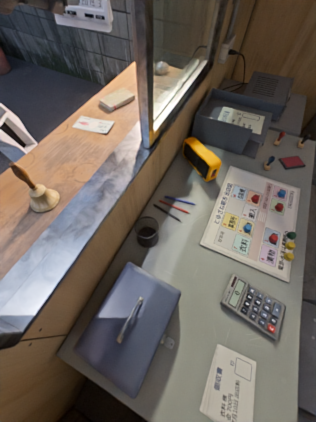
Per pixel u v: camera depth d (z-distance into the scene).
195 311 0.621
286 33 1.437
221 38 0.927
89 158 0.683
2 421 0.454
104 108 0.838
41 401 0.612
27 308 0.385
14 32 2.683
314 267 1.412
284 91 1.150
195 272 0.684
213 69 1.019
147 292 0.567
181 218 0.796
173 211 0.812
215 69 1.062
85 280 0.560
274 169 0.940
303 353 0.787
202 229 0.771
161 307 0.547
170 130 0.750
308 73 1.546
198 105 1.019
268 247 0.728
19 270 0.440
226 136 0.939
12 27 2.640
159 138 0.649
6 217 0.558
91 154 0.693
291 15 1.369
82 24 0.459
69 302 0.520
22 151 0.938
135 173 0.569
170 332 0.591
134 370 0.476
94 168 0.659
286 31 1.430
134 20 0.394
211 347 0.573
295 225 0.777
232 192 0.859
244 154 0.978
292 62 1.535
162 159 0.799
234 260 0.708
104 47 2.278
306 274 1.386
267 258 0.706
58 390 0.716
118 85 0.936
